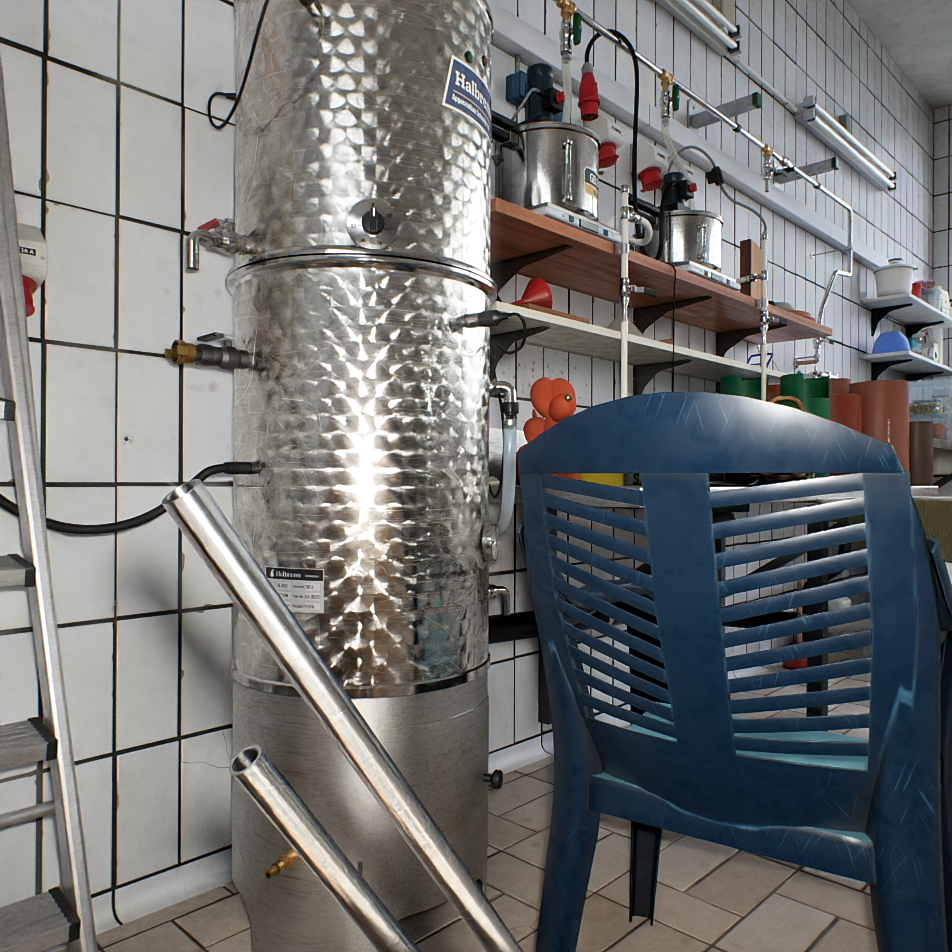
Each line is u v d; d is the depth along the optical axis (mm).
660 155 2644
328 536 1234
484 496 1403
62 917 1035
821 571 801
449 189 1302
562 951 1078
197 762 1568
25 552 1118
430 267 1263
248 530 1305
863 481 766
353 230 1225
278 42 1264
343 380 1234
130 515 1472
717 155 3017
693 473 829
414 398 1262
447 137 1299
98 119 1429
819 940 1384
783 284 3607
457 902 347
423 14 1270
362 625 1235
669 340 2484
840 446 758
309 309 1241
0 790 1317
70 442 1396
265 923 1271
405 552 1255
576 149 1972
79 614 1407
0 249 1146
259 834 1280
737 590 842
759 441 784
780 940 1382
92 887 1424
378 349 1241
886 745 845
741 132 2889
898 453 2794
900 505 764
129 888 1472
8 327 1133
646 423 839
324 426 1236
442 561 1292
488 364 1433
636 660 945
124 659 1465
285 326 1255
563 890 1077
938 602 833
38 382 1359
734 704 891
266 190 1277
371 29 1239
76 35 1402
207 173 1582
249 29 1313
